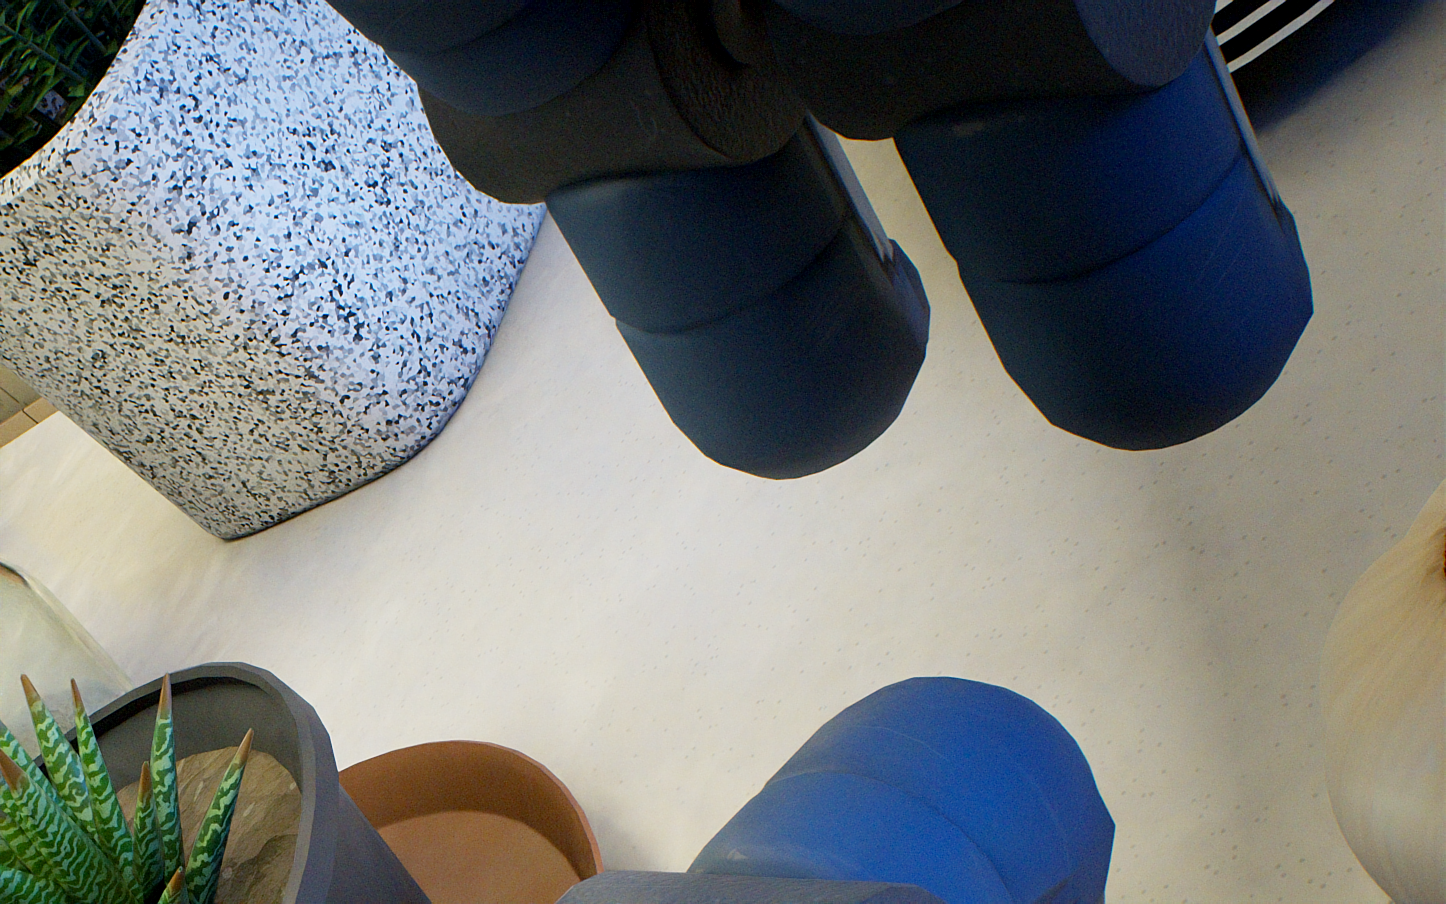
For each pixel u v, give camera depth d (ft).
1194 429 0.463
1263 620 1.159
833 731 0.490
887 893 0.437
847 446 0.515
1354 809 0.767
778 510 1.508
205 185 1.799
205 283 1.834
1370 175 1.271
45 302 1.909
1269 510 1.195
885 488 1.438
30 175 1.806
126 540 2.273
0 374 12.233
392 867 1.397
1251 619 1.165
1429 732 0.740
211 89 1.802
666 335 0.504
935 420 1.438
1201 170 0.432
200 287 1.838
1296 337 0.458
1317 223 1.282
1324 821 1.069
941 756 0.473
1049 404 0.468
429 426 1.901
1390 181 1.257
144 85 1.773
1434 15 1.301
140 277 1.846
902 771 0.471
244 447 1.969
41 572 2.392
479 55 0.453
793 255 0.487
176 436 1.989
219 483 2.020
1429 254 1.208
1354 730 0.766
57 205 1.814
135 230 1.812
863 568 1.413
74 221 1.821
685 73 0.457
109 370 1.949
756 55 0.468
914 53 0.421
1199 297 0.442
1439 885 0.749
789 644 1.426
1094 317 0.446
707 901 0.451
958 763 0.472
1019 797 0.472
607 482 1.680
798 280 0.491
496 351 1.914
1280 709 1.122
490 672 1.660
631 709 1.511
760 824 0.468
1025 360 0.462
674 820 1.417
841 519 1.454
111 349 1.927
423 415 1.897
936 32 0.416
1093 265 0.439
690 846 1.393
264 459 1.972
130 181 1.787
